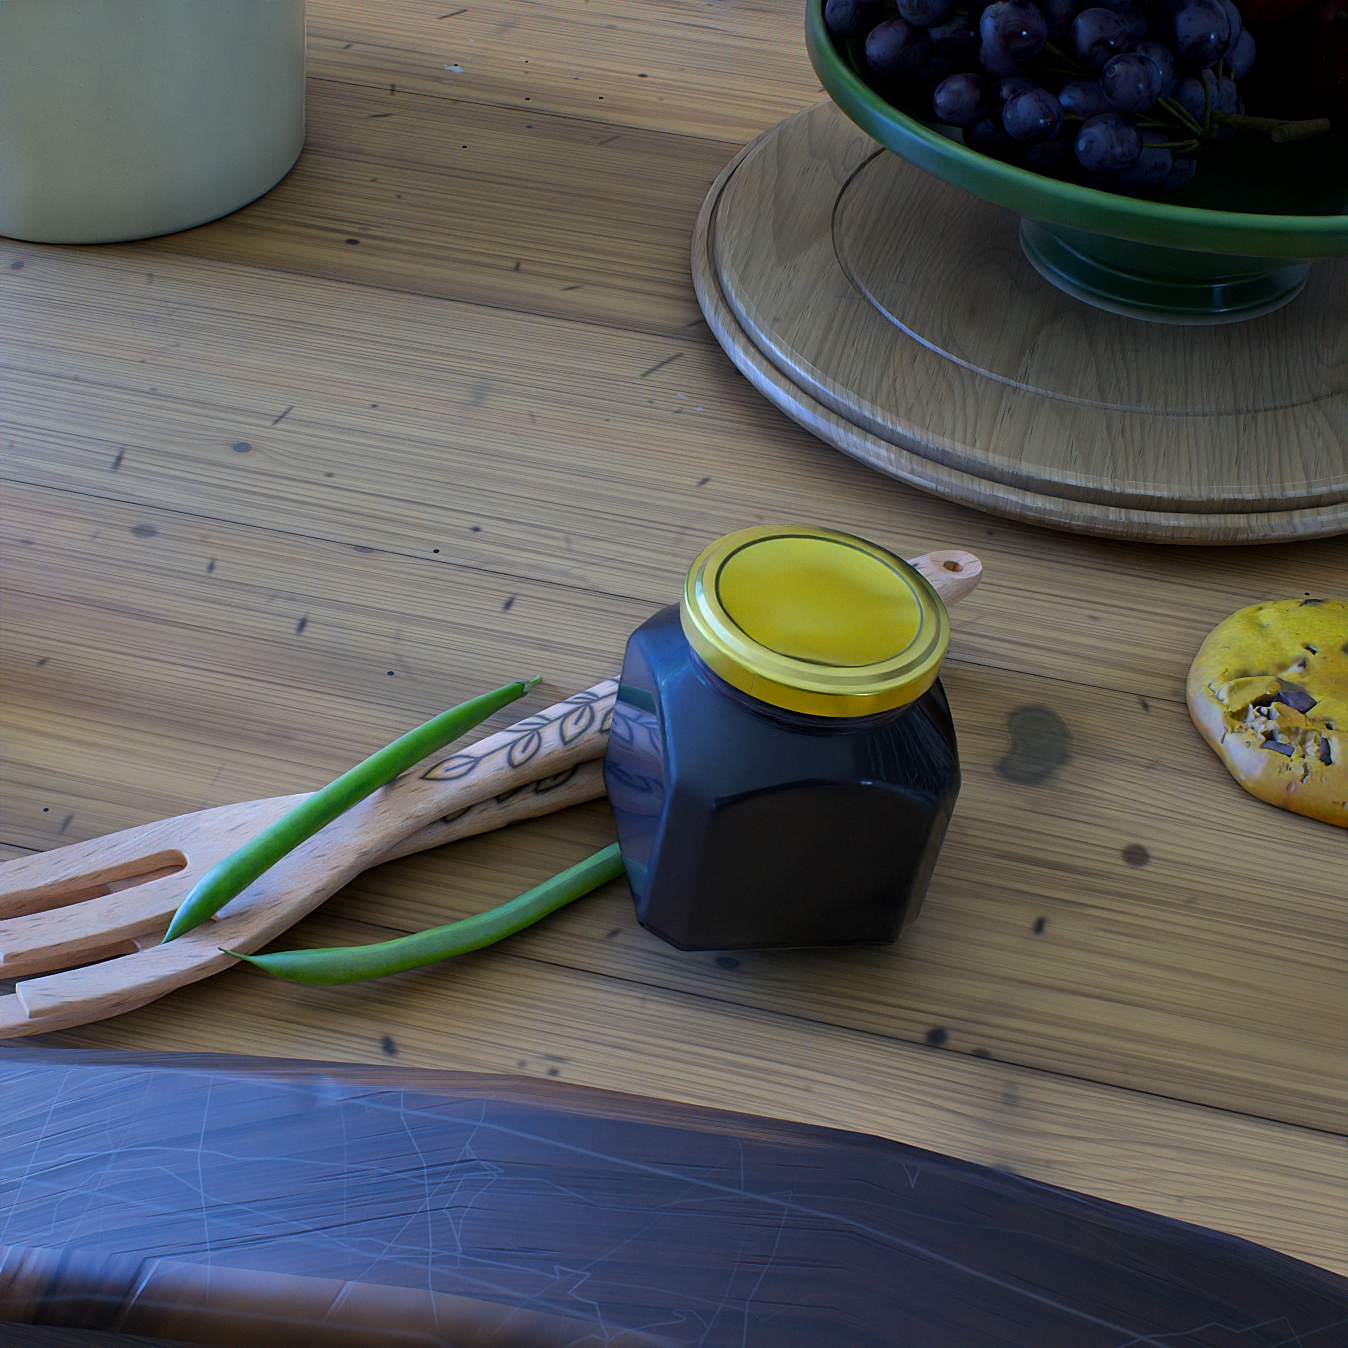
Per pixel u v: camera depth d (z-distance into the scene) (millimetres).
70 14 793
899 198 858
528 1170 151
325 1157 155
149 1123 161
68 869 603
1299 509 735
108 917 591
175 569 721
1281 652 685
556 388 803
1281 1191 559
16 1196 161
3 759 655
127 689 679
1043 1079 582
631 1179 150
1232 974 611
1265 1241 548
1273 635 689
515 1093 156
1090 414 757
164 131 836
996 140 742
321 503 749
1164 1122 573
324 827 615
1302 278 815
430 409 791
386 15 1014
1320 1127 574
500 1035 587
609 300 847
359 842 611
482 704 654
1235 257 720
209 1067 165
